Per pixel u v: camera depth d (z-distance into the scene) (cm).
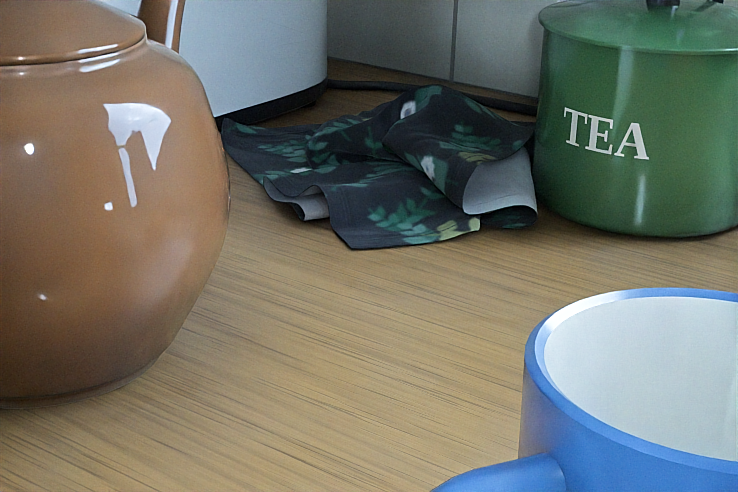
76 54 37.2
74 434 39.1
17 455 37.8
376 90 80.1
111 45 38.1
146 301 38.7
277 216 57.9
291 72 71.7
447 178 57.2
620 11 55.8
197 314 47.7
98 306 37.5
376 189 57.4
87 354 38.9
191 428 39.7
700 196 55.6
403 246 54.9
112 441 38.8
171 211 38.3
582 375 28.0
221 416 40.4
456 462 38.3
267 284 50.5
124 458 37.9
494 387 42.9
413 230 56.4
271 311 48.1
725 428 29.0
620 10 55.9
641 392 29.0
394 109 63.7
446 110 62.0
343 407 41.3
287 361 44.2
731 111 54.4
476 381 43.3
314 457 38.3
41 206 35.8
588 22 55.4
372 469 37.7
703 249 55.7
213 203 40.4
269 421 40.2
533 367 24.5
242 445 38.8
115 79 37.8
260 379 42.9
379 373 43.6
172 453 38.2
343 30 86.6
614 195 55.9
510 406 41.7
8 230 35.6
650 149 54.6
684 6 56.7
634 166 55.1
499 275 52.2
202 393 41.8
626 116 54.4
